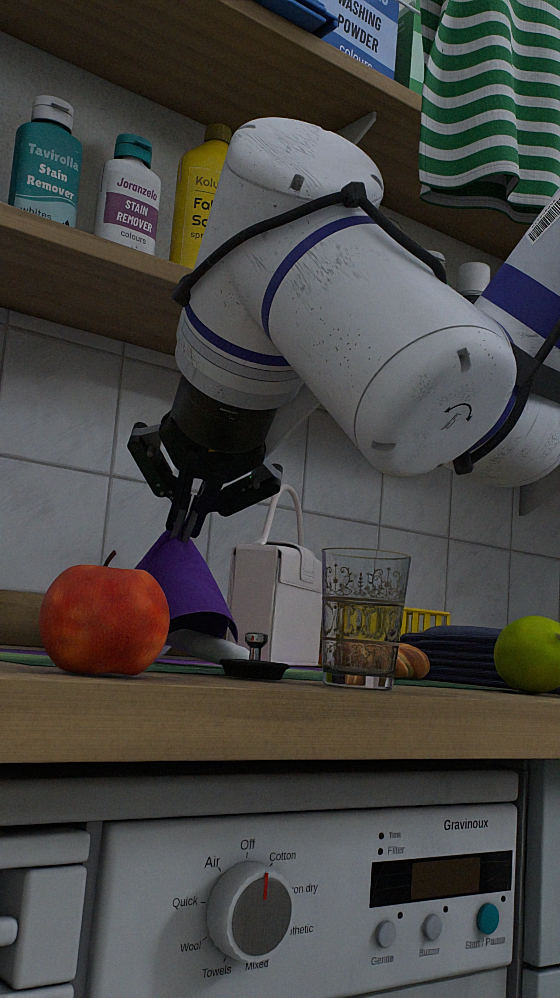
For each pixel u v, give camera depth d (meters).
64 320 1.155
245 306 0.623
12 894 0.528
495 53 0.916
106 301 1.076
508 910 0.742
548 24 0.982
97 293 1.053
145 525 1.224
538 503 1.636
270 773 0.624
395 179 1.425
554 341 0.598
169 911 0.568
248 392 0.669
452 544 1.560
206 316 0.646
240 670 0.657
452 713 0.646
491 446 0.607
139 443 0.757
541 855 0.755
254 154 0.581
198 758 0.525
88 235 0.947
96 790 0.545
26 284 1.044
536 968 0.756
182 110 1.287
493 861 0.735
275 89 1.221
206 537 1.278
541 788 0.763
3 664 0.606
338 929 0.642
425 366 0.511
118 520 1.201
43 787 0.527
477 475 0.686
